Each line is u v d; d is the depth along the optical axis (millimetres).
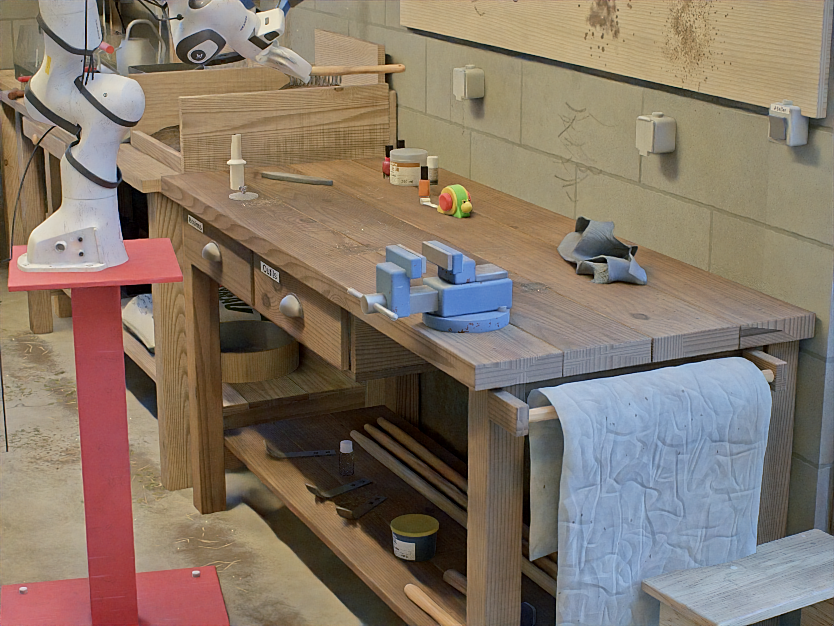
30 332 5739
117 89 3160
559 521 2553
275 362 4536
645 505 2621
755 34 2840
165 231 4127
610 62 3278
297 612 3633
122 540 3454
